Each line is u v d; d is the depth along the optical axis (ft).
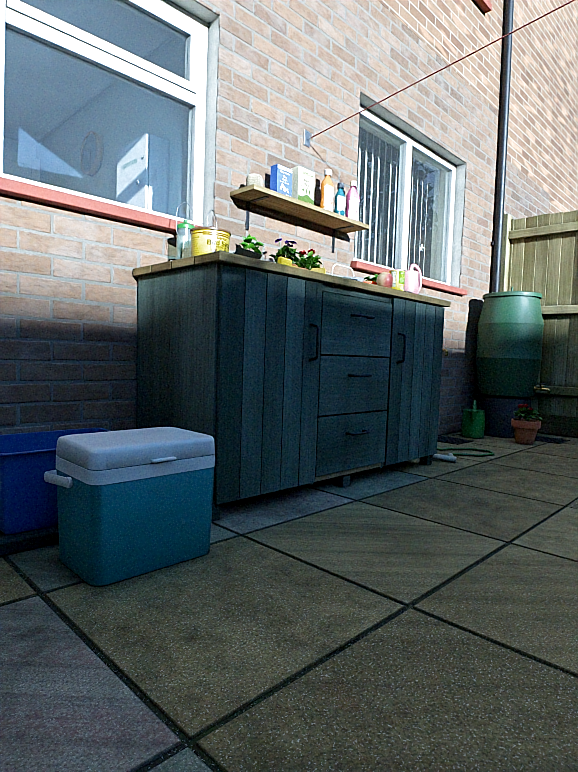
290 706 2.657
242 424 5.679
